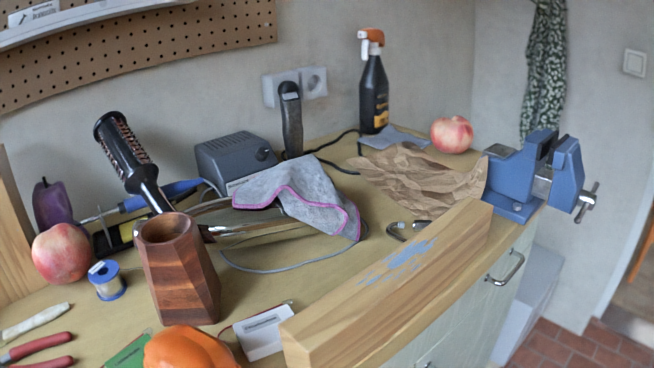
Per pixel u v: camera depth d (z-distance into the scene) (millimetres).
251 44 660
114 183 585
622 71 818
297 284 418
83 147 524
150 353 242
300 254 471
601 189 996
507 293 715
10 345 272
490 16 1129
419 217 536
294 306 385
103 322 342
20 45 369
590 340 1133
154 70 573
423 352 475
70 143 504
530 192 522
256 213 440
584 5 840
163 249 310
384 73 839
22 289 351
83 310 355
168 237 366
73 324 330
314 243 492
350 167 710
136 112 576
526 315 932
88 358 290
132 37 504
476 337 670
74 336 314
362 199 596
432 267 349
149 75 569
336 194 458
